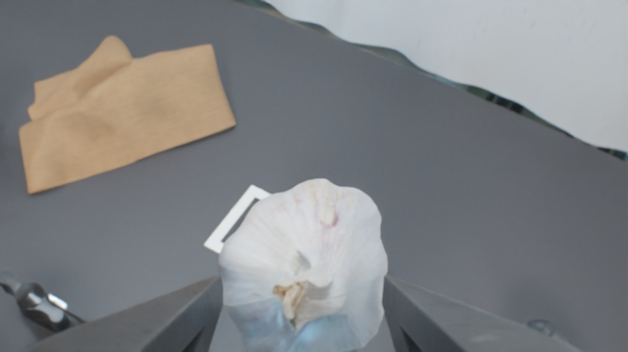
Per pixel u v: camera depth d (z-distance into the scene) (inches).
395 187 22.29
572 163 24.26
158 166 21.95
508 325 3.75
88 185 20.96
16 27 27.95
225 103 23.54
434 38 26.35
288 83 26.25
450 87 27.21
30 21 28.41
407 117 25.32
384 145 23.90
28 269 18.16
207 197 21.09
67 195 20.53
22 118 23.19
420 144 24.15
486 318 3.95
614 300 19.35
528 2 22.81
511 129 25.45
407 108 25.76
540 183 23.19
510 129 25.44
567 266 20.27
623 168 24.38
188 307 4.35
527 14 23.24
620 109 23.24
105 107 20.79
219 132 23.58
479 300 18.98
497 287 19.40
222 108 23.32
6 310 17.01
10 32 27.60
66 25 28.31
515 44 24.66
